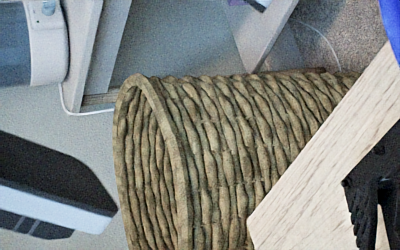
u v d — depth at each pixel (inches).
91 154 57.91
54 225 6.28
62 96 56.66
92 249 54.12
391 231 13.55
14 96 58.63
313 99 46.09
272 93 45.86
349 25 59.21
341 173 15.78
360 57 58.29
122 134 52.45
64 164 6.58
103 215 6.30
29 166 6.02
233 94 45.20
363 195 13.26
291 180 18.10
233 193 41.82
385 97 13.88
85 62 49.60
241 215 42.06
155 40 64.93
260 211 20.11
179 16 66.94
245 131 42.89
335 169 16.00
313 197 17.12
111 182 57.18
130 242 52.69
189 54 65.12
